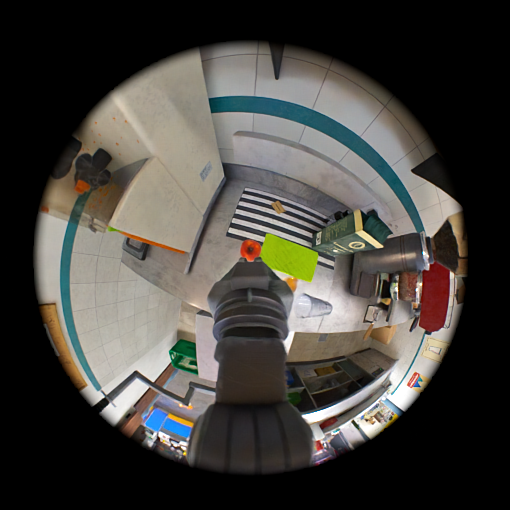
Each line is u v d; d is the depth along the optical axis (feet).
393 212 0.612
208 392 0.681
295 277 1.203
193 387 0.679
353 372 2.064
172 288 1.141
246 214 1.283
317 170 0.728
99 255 0.665
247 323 0.190
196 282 1.167
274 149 0.674
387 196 0.529
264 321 0.199
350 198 0.822
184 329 3.705
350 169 0.604
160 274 1.152
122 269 1.177
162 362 2.301
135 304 1.526
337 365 2.904
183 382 3.138
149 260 1.164
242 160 0.888
